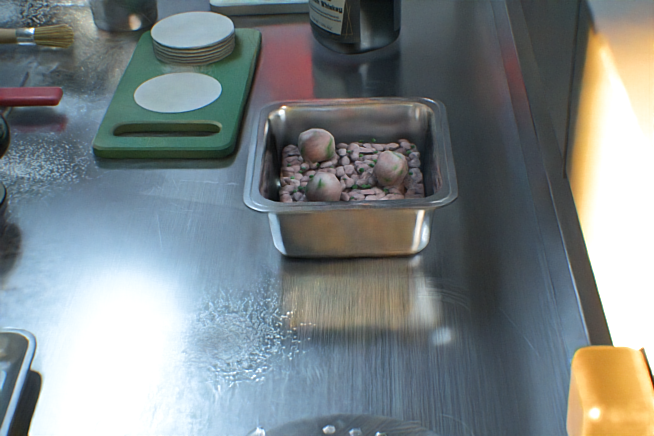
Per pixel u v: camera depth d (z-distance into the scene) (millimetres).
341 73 1195
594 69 526
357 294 882
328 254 911
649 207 424
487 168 1027
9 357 830
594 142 528
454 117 1107
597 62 519
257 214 981
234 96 1137
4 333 832
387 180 935
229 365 820
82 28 1316
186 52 1193
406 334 840
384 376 804
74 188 1029
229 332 850
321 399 787
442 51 1227
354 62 1215
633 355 387
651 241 421
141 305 883
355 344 833
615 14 539
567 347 812
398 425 761
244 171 1041
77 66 1235
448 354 820
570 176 596
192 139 1069
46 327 866
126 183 1033
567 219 847
